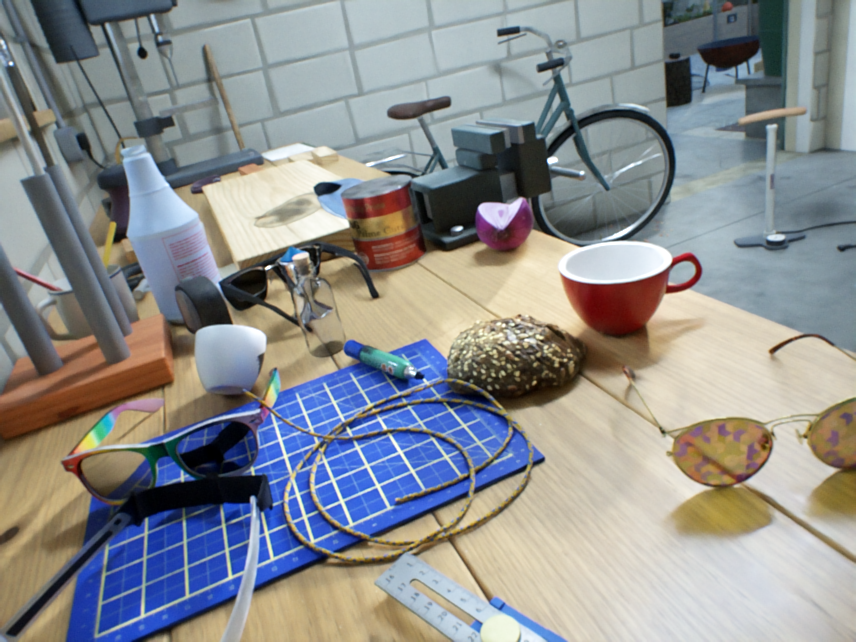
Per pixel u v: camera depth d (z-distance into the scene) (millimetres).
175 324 789
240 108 2523
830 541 319
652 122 2732
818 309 2195
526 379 478
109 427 525
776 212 3069
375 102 2719
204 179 1705
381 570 361
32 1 1573
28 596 400
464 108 2880
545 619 311
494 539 365
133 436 557
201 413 570
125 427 575
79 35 1617
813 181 3354
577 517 367
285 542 392
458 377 492
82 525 456
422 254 829
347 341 597
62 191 633
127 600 375
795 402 420
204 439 450
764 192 3354
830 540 320
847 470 358
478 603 313
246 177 1470
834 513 333
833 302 2217
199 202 1510
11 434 598
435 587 327
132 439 553
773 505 349
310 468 456
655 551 334
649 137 3324
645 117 2714
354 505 411
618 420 440
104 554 417
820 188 3241
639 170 3365
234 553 393
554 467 410
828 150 3782
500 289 685
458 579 344
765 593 300
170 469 492
